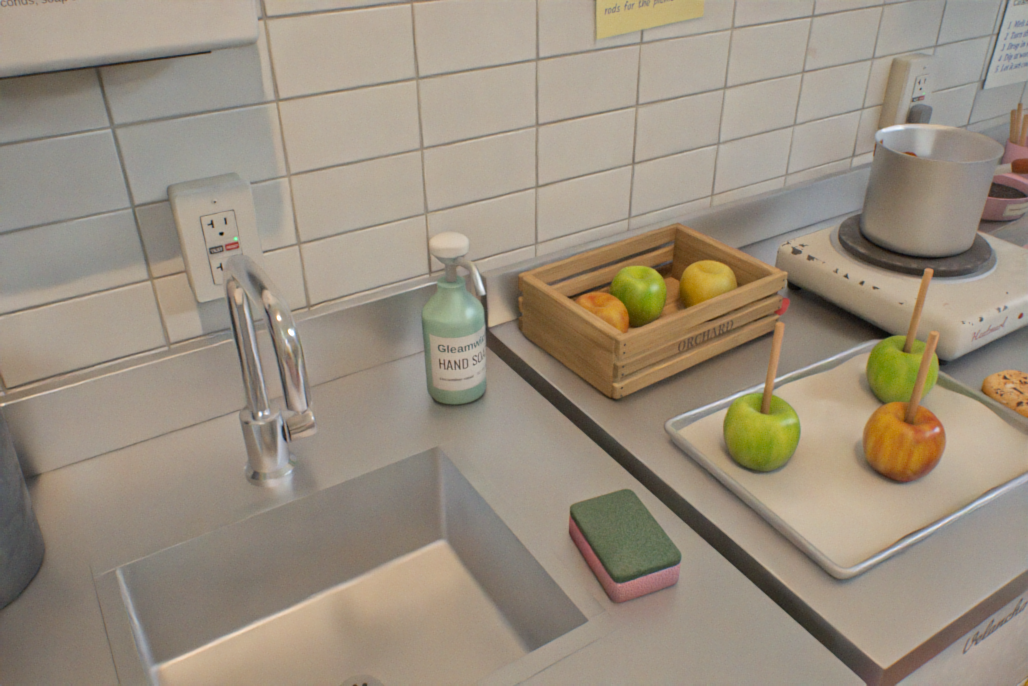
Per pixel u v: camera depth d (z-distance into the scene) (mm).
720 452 854
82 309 830
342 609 867
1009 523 777
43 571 735
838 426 897
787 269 1144
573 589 711
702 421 895
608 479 833
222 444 884
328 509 839
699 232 1131
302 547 842
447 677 797
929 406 926
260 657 818
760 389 935
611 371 929
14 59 611
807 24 1195
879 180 1063
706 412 904
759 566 740
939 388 951
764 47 1169
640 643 666
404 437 892
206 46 678
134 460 863
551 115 1028
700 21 1088
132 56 653
